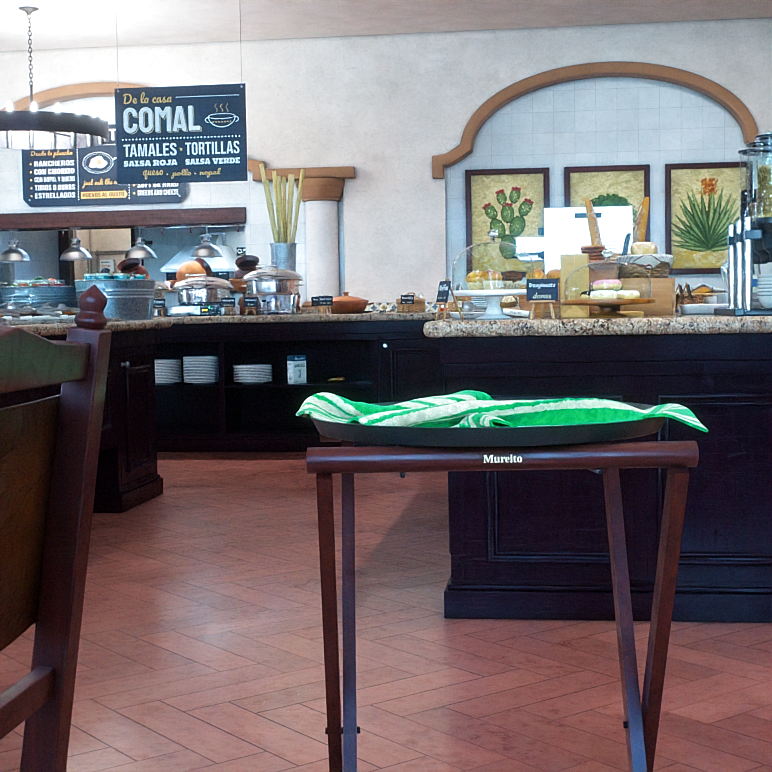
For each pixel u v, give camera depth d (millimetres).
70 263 17325
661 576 1691
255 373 9079
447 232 13050
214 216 13312
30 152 13491
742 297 4300
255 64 13097
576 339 4036
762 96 12490
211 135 9837
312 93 13041
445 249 12963
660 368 4021
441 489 7037
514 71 12774
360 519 6093
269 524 5996
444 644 3825
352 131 13012
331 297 8934
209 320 8965
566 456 1603
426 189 12952
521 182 12906
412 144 12943
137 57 13247
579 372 4054
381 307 13075
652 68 12474
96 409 1328
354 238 13073
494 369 4087
